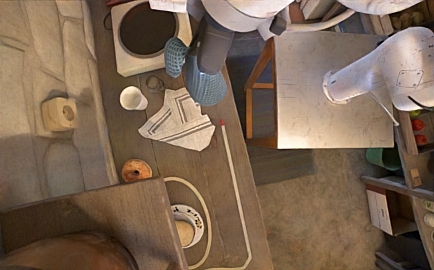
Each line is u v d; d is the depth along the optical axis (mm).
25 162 334
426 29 359
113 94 671
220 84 456
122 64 612
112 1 665
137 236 270
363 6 139
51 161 394
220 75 447
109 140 678
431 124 1057
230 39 216
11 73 344
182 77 674
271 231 1498
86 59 619
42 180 370
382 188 1324
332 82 621
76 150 490
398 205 1495
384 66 406
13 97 337
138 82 672
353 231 1493
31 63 402
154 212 271
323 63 669
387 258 1396
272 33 175
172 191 659
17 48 372
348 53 670
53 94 441
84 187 493
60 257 172
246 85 1382
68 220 271
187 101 659
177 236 285
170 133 651
